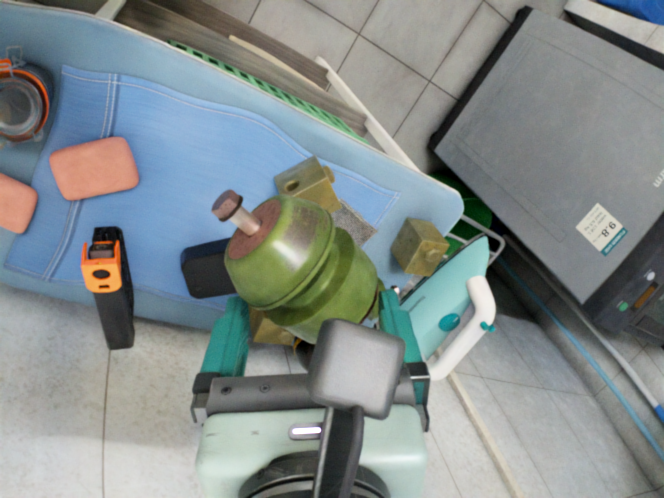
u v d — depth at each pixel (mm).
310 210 264
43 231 545
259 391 206
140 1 724
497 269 2001
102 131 496
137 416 575
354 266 271
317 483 143
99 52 445
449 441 888
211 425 189
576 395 1422
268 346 816
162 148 529
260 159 571
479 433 957
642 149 944
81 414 531
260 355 787
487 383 1159
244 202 604
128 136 509
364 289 278
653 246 876
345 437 138
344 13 1277
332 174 579
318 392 121
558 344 1676
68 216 545
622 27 1204
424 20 1351
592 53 1109
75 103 466
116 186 514
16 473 421
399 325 257
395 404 199
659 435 1253
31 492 416
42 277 584
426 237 668
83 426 520
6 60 370
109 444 523
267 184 597
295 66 1197
